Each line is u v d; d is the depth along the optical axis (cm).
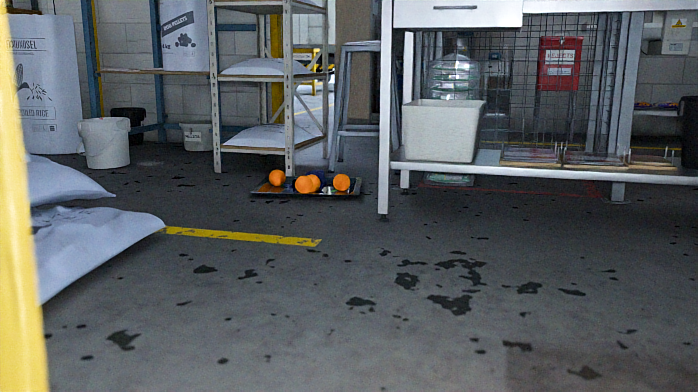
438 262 177.8
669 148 409.6
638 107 439.6
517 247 192.7
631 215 233.7
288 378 113.1
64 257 153.2
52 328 133.6
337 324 136.0
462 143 215.2
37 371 62.8
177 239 198.4
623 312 144.2
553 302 149.5
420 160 221.6
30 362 61.7
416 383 111.7
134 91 420.4
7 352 61.7
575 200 257.7
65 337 129.4
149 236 201.5
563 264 177.2
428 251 187.9
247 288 156.8
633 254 187.1
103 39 418.2
